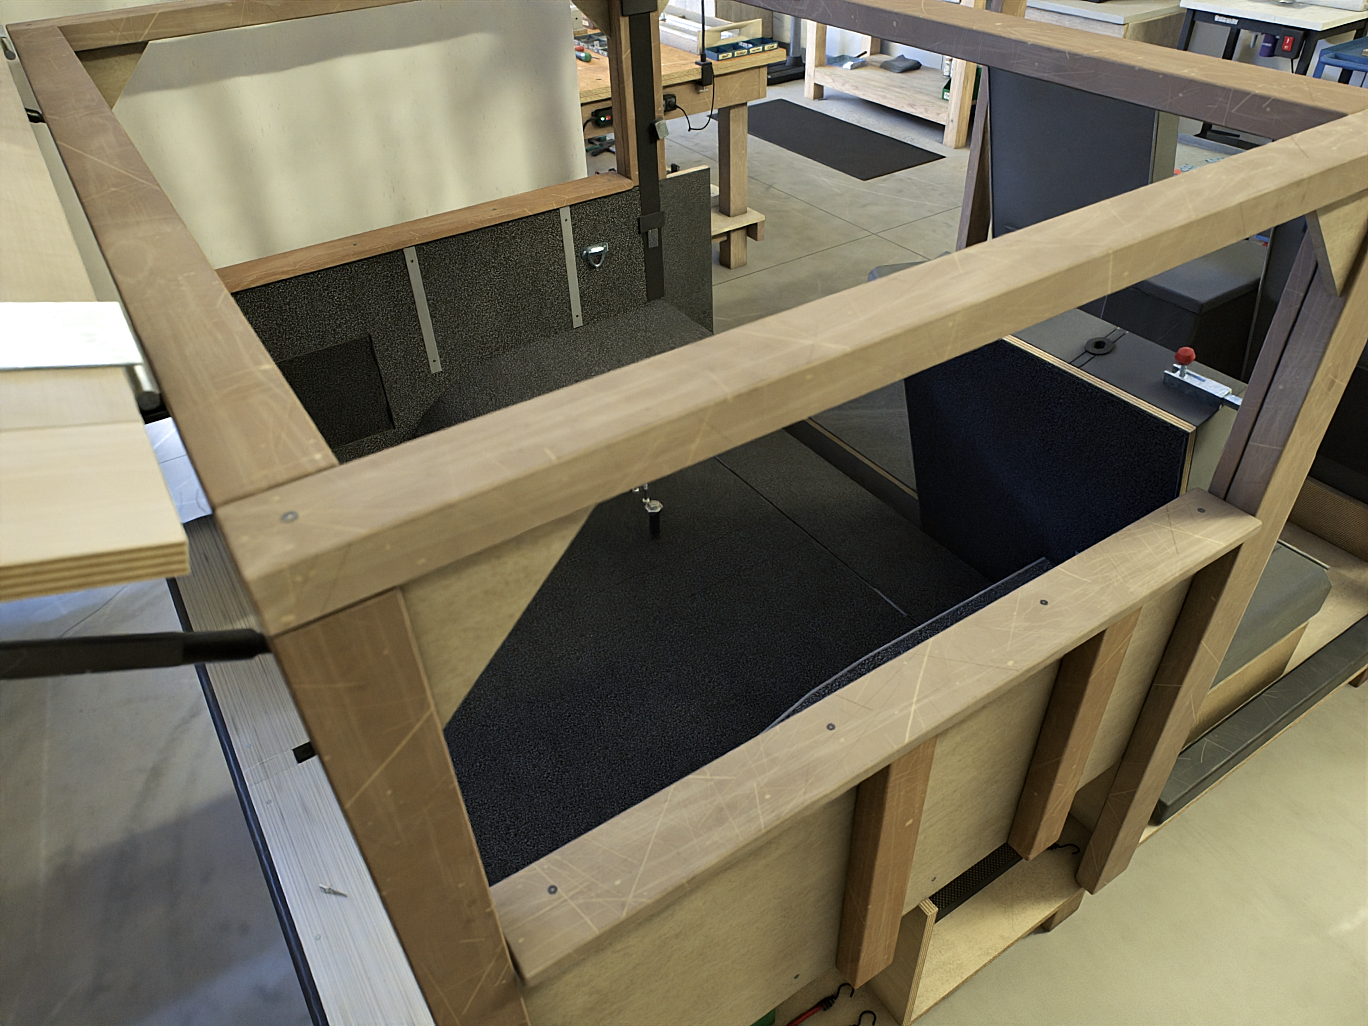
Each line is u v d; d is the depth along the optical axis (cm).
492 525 47.2
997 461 147.0
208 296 63.7
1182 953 181.2
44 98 104.8
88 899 197.7
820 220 467.4
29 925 193.7
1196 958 180.3
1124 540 104.8
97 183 82.2
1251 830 200.9
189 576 175.5
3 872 203.3
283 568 42.1
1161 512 108.3
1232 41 440.8
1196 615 119.1
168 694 241.0
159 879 200.7
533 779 138.0
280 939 189.5
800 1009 144.7
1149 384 117.0
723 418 52.3
